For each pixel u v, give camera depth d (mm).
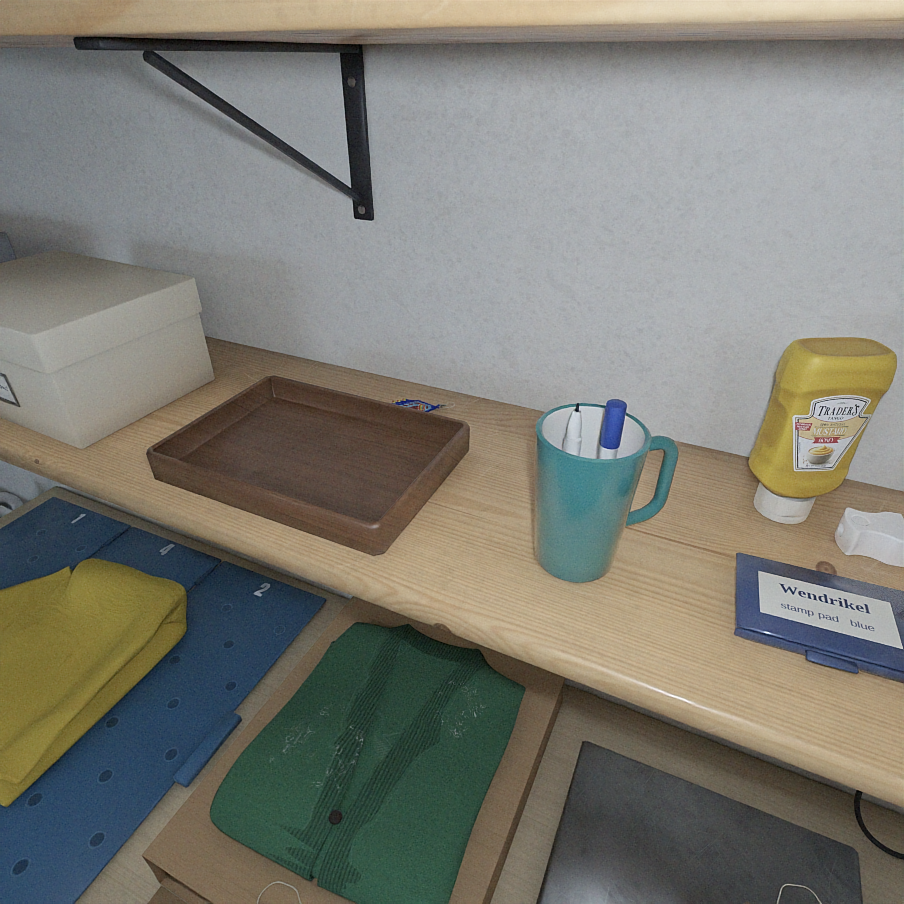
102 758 750
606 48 453
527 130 506
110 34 296
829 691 354
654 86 452
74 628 894
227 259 726
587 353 585
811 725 336
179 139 667
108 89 674
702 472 541
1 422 615
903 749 324
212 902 573
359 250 638
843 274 460
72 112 714
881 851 671
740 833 649
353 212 611
